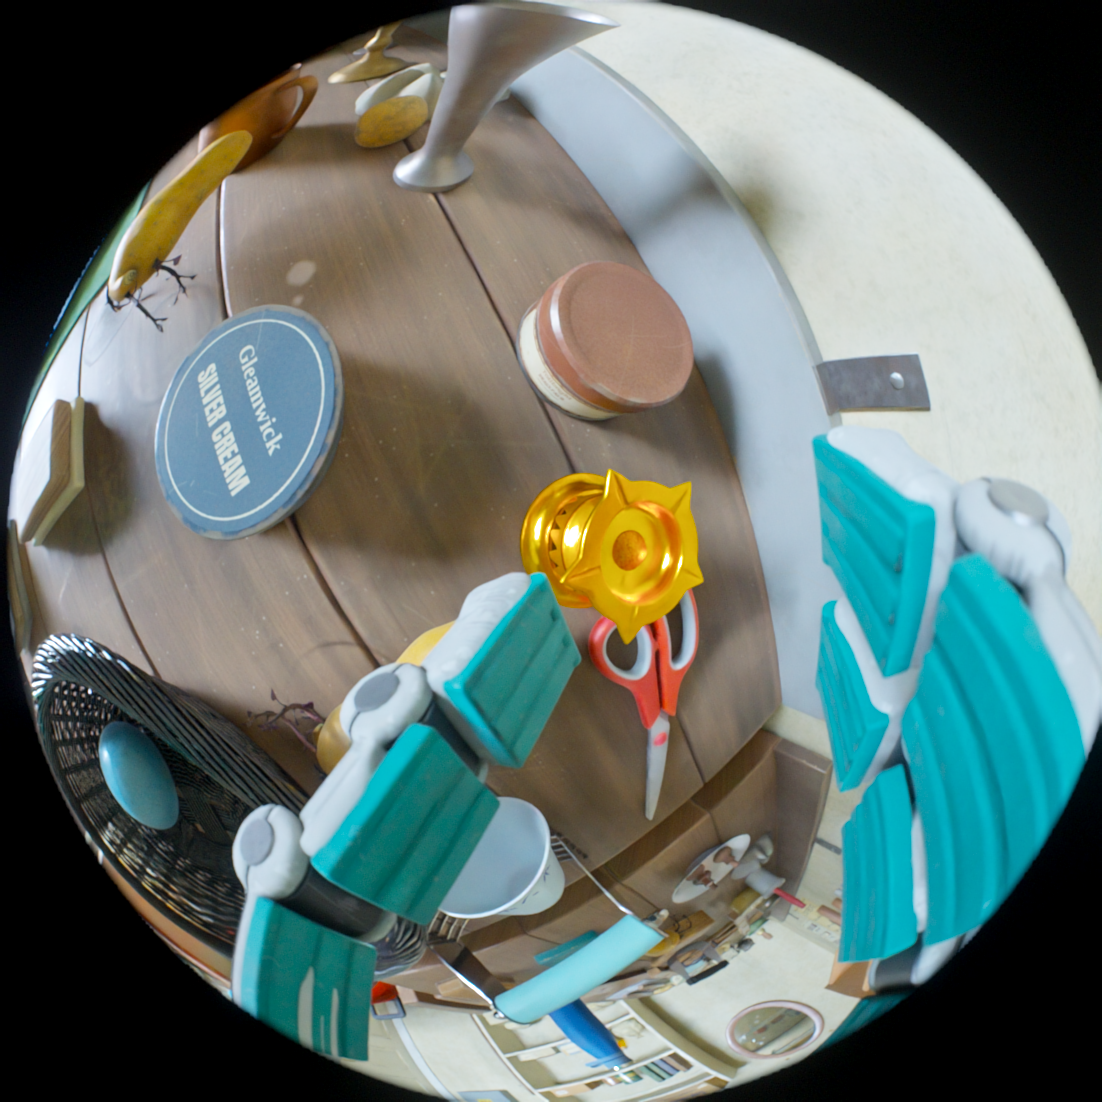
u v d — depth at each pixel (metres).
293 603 0.152
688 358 0.179
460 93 0.061
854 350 0.150
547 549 0.192
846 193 0.080
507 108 0.136
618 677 0.225
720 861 0.377
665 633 0.236
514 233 0.171
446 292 0.163
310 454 0.118
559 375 0.165
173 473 0.087
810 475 0.209
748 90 0.053
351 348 0.148
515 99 0.134
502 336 0.181
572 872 0.254
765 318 0.172
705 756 0.298
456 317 0.169
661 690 0.247
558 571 0.190
